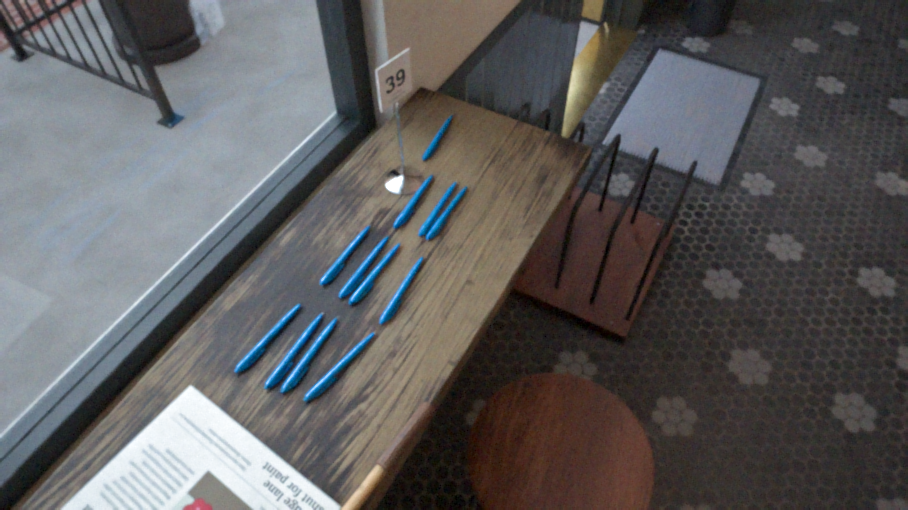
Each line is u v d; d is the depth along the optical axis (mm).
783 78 2830
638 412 1829
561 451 1093
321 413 825
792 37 3039
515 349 1964
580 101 2721
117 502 747
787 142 2558
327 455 790
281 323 902
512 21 1552
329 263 981
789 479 1699
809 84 2802
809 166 2469
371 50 1120
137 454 784
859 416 1810
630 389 1875
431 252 994
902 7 3223
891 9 3209
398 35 1114
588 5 3044
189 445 792
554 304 2027
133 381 916
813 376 1894
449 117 1187
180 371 865
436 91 1338
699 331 1998
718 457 1741
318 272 971
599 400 1148
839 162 2483
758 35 3049
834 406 1831
